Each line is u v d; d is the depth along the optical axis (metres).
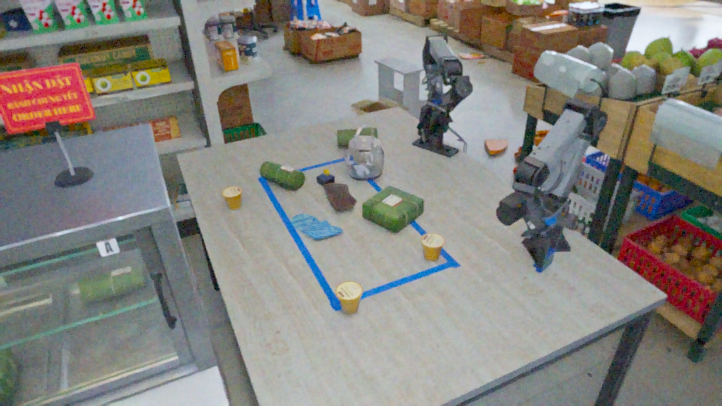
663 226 2.338
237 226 1.598
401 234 1.538
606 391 1.526
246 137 3.229
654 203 2.548
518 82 4.762
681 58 2.458
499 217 1.315
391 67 3.677
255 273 1.402
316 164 1.934
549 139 1.297
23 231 0.753
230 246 1.510
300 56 5.661
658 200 2.522
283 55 5.714
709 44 2.728
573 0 5.755
